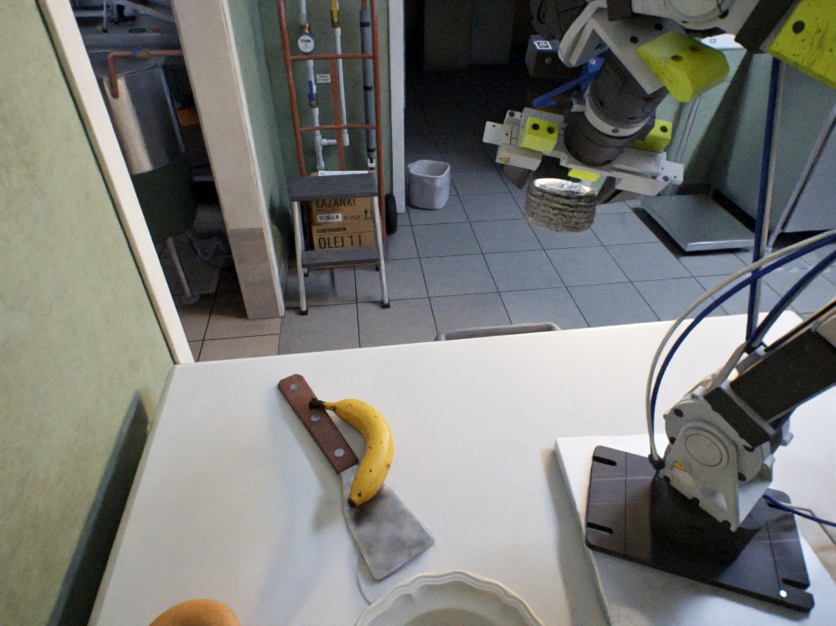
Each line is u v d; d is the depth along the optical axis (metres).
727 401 0.431
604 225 2.802
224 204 1.834
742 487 0.506
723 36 2.417
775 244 2.683
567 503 0.603
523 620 0.472
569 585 0.532
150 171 1.894
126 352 0.727
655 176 0.521
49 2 0.577
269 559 0.547
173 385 0.733
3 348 0.478
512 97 4.467
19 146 0.523
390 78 2.437
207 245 2.581
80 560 0.574
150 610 0.507
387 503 0.595
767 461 0.444
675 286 2.384
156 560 0.544
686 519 0.505
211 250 2.544
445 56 4.988
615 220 2.847
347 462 0.623
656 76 0.386
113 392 0.680
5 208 0.495
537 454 0.654
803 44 0.306
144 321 0.795
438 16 4.771
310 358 0.779
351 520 0.579
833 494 0.617
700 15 0.336
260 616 0.504
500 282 2.384
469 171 3.298
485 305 2.252
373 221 2.266
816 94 2.267
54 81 0.596
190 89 2.942
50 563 0.521
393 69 2.412
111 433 0.666
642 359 0.790
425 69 5.052
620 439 0.653
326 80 2.408
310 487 0.613
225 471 0.628
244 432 0.673
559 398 0.727
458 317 2.186
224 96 1.622
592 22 0.399
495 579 0.536
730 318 0.869
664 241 2.688
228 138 1.700
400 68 2.414
